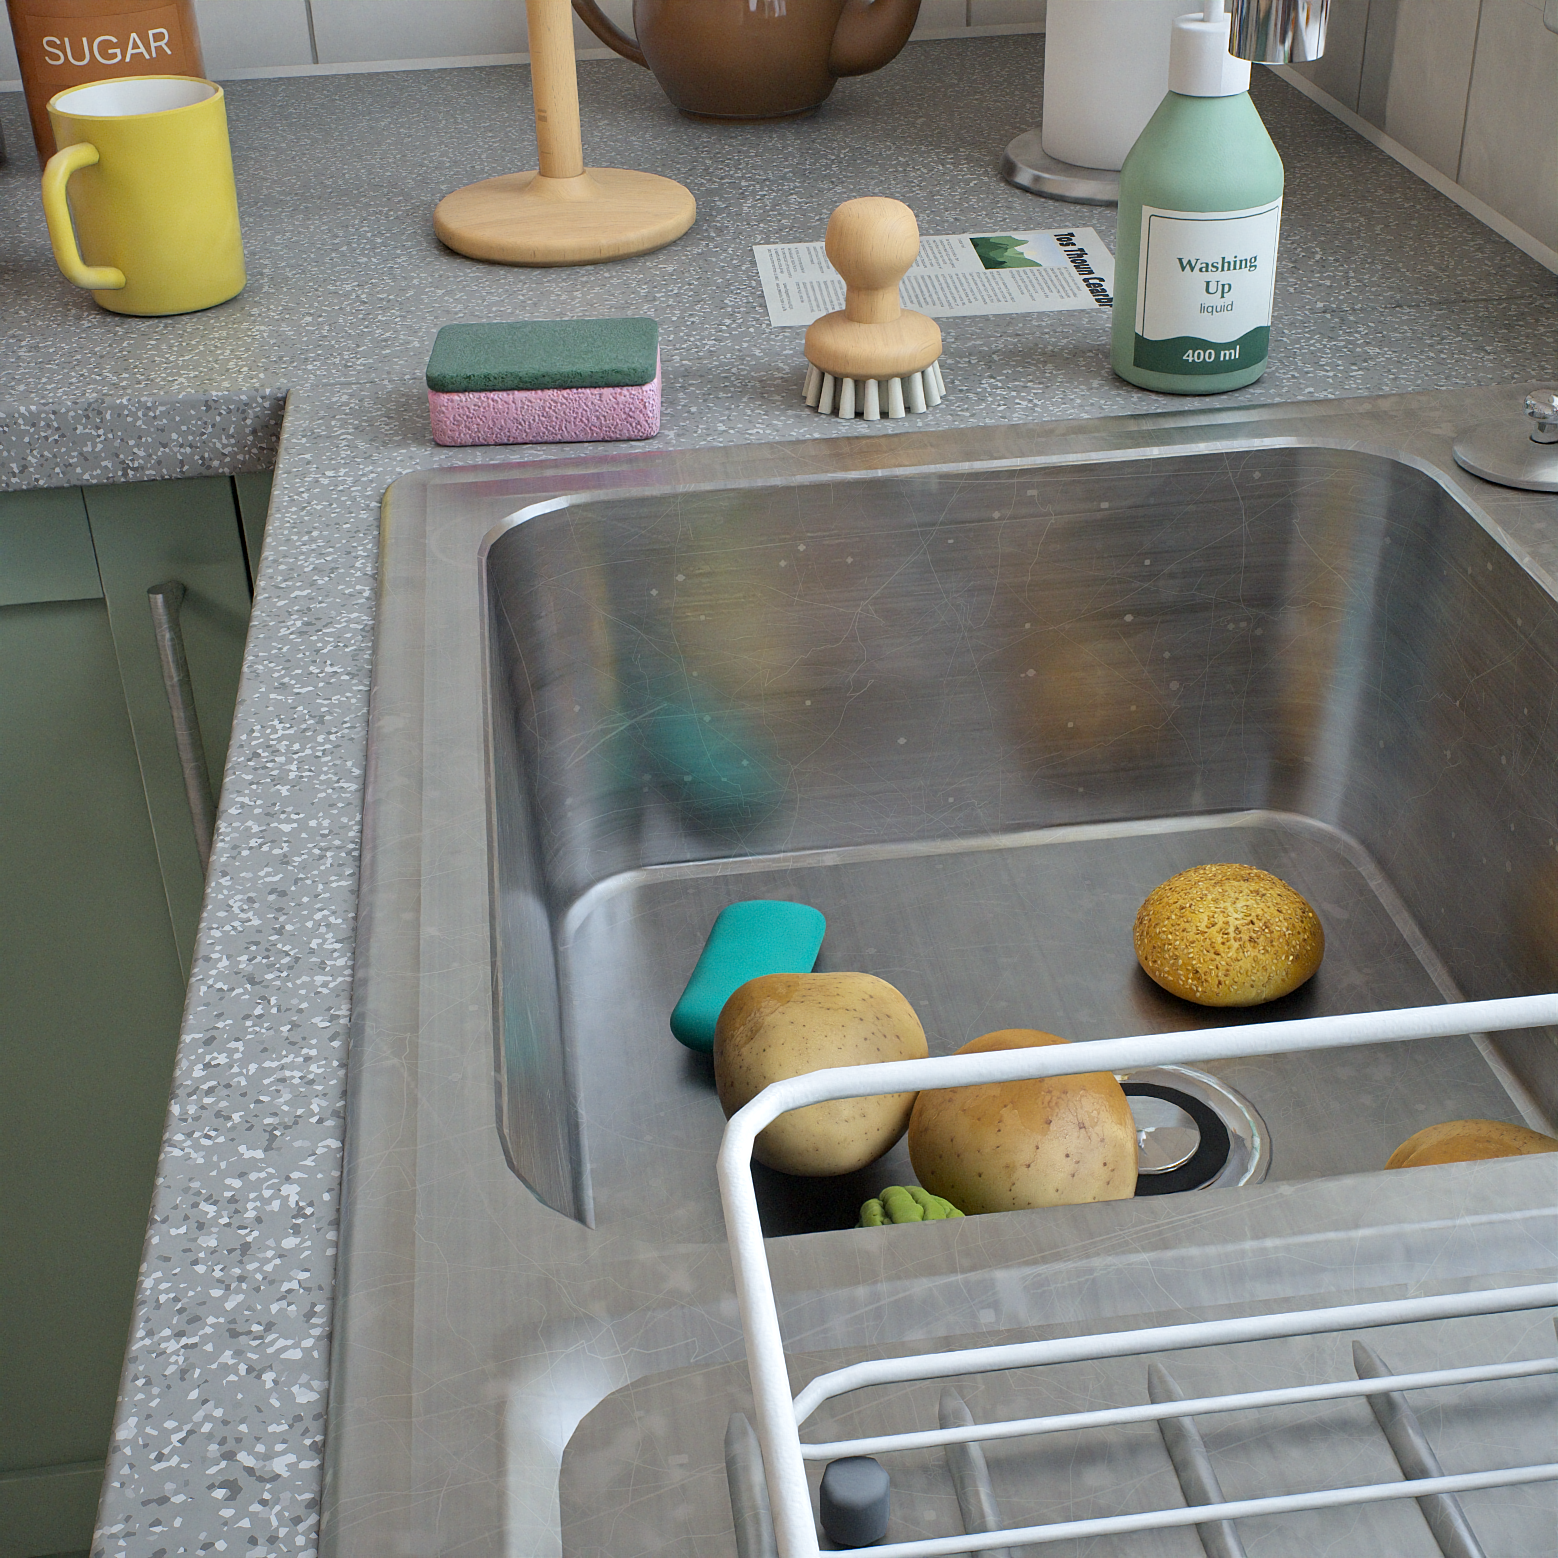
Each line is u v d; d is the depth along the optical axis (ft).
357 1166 1.718
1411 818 2.938
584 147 4.331
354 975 1.956
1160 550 2.985
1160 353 3.073
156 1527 1.437
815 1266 1.614
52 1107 3.995
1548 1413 1.503
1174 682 3.078
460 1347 1.555
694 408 3.116
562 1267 1.621
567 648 2.916
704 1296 1.591
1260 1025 1.400
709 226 3.860
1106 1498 1.451
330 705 2.391
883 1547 1.352
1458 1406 1.511
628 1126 2.635
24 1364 4.293
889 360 3.018
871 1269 1.610
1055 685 3.056
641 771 3.034
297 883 2.089
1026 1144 2.318
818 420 3.064
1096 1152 2.325
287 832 2.169
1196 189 2.947
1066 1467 1.474
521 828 2.589
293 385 3.240
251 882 2.093
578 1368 1.546
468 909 2.029
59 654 3.548
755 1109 1.343
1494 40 3.680
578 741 2.975
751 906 2.901
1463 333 3.283
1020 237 3.750
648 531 2.879
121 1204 4.127
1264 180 2.964
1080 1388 1.533
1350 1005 2.799
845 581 2.946
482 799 2.197
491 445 3.019
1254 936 2.761
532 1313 1.581
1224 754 3.140
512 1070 1.902
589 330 3.097
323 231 3.896
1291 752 3.132
